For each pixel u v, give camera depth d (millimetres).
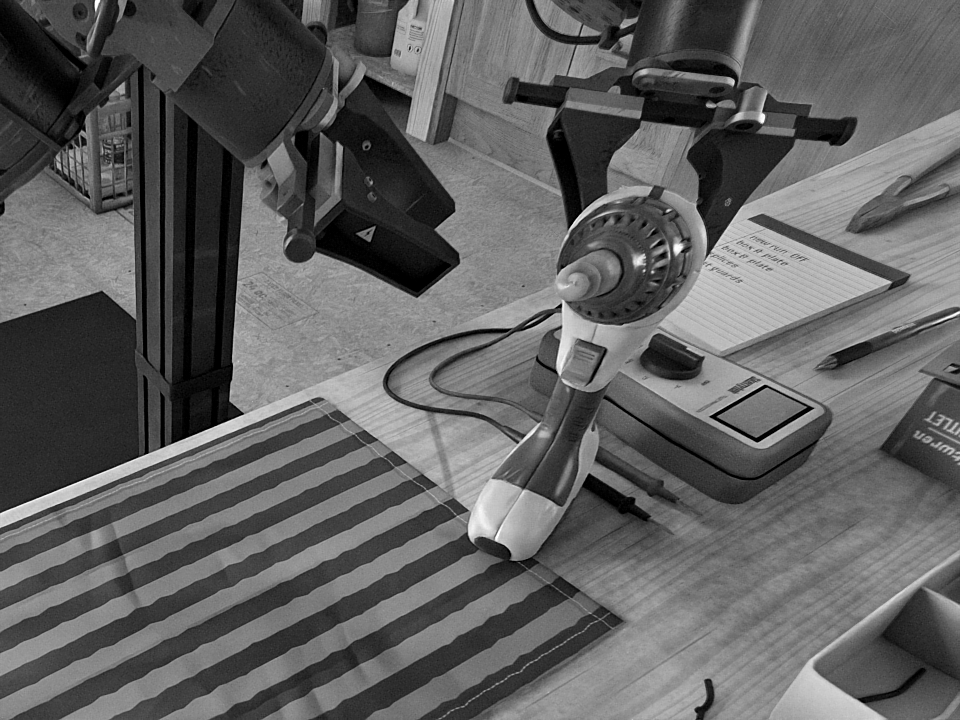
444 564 573
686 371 632
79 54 2828
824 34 2102
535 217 2741
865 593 563
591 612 548
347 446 649
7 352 2246
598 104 543
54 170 2875
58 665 514
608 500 609
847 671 518
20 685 505
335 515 601
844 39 2081
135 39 389
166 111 661
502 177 2913
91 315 2363
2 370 2196
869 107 2084
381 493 616
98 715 493
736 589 564
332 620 541
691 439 610
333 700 502
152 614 541
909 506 614
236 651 523
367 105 467
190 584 558
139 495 611
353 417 673
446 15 2843
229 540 584
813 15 2107
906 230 853
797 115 544
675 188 2445
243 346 2290
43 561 569
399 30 3086
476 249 2616
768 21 2168
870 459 645
